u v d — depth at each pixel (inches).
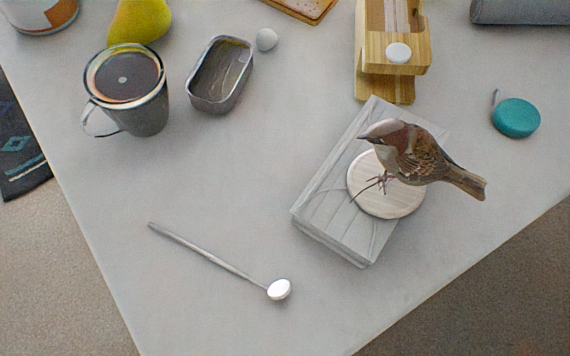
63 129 20.42
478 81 21.58
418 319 46.76
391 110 18.94
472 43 22.71
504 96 21.16
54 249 50.48
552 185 18.98
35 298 47.96
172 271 17.32
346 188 17.11
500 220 18.26
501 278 48.73
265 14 23.78
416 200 16.60
